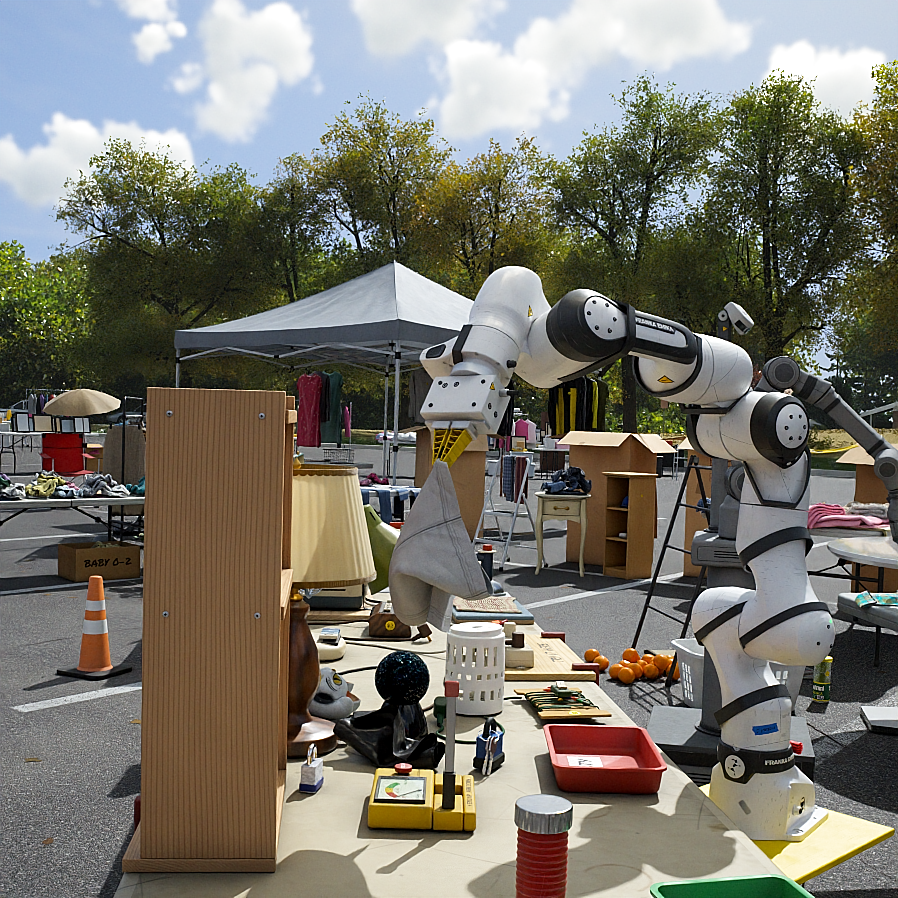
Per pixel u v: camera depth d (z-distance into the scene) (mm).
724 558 3362
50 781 3672
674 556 10599
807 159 42791
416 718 1765
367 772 1599
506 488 9620
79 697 4770
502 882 1226
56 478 7904
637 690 5215
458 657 1921
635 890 1212
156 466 1206
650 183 47437
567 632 6620
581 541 9019
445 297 13238
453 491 1410
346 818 1411
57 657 5523
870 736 4499
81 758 3932
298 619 1699
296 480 1616
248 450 1215
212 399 1210
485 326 1507
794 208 40106
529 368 1570
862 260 40322
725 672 1793
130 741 4162
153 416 1204
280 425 1218
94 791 3594
